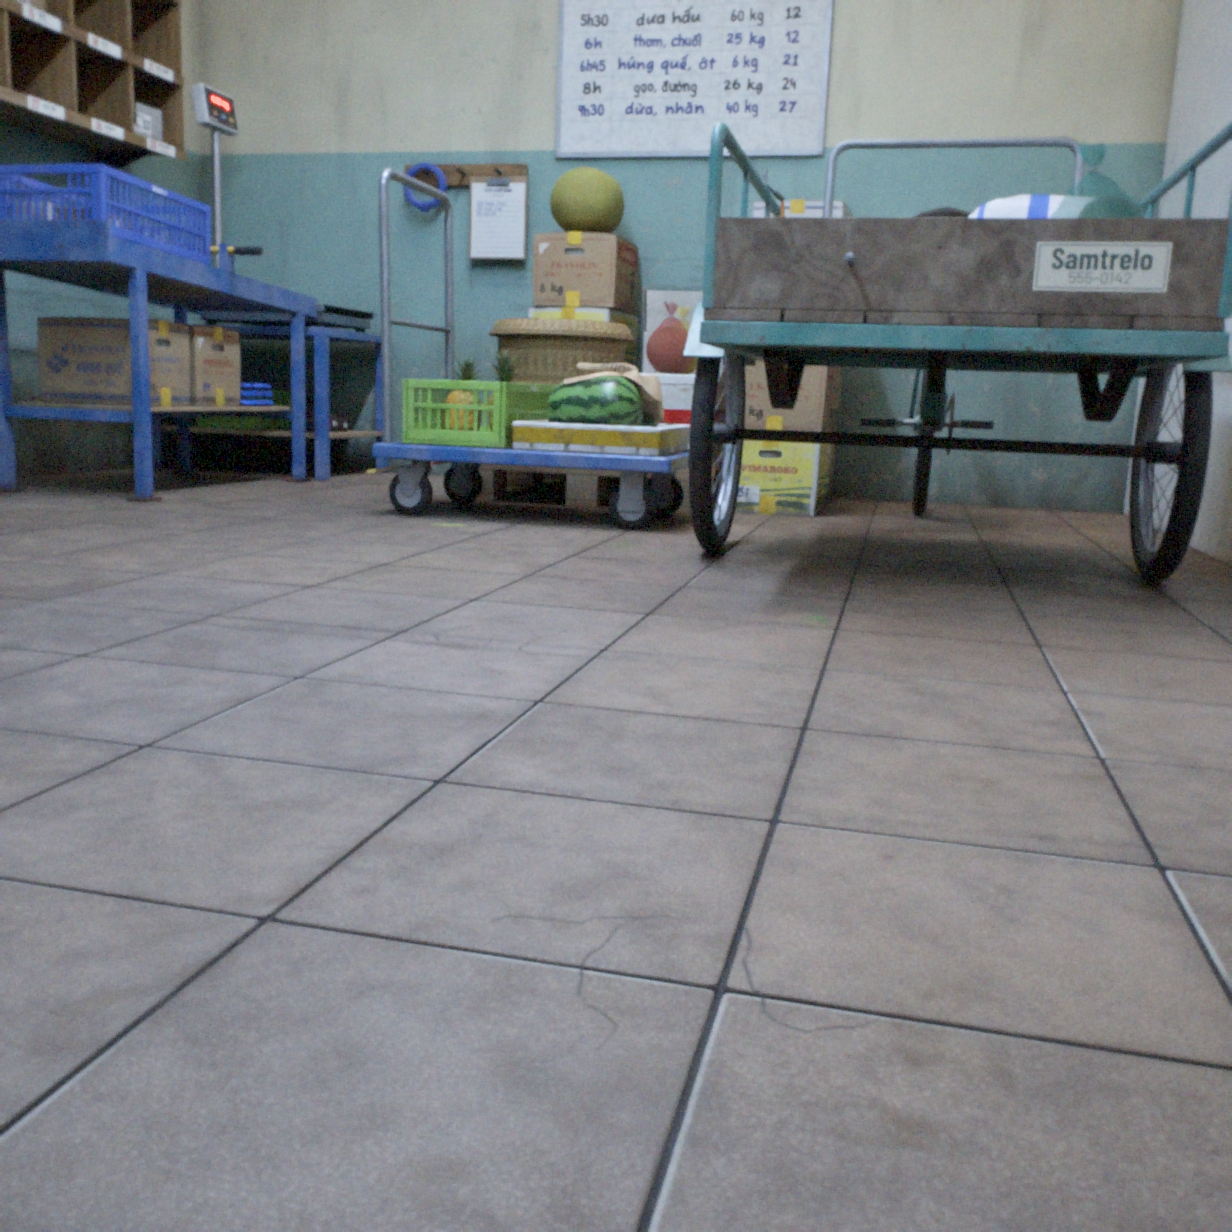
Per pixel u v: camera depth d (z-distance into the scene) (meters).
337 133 4.708
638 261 4.462
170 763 1.089
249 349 4.956
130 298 3.278
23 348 3.976
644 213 4.469
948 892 0.864
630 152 4.429
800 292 2.010
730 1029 0.666
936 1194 0.533
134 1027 0.649
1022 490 4.307
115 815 0.955
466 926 0.781
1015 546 3.078
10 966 0.705
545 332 3.655
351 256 4.779
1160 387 2.601
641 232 4.484
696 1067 0.631
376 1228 0.498
